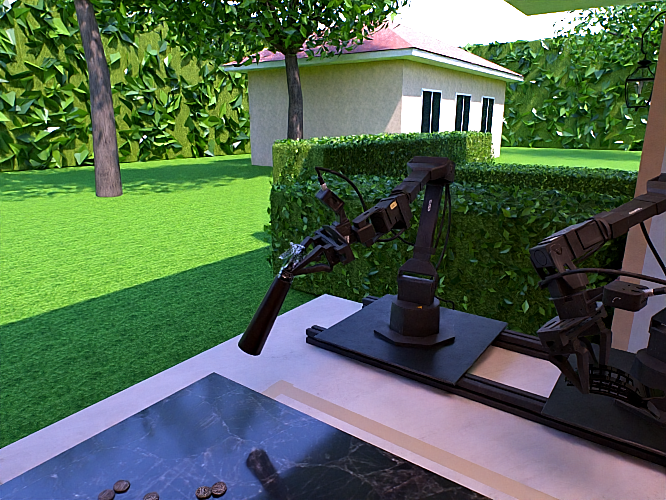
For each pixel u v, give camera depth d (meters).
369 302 1.462
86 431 0.908
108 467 0.811
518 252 2.860
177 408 0.977
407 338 1.173
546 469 0.810
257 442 0.874
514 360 1.178
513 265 2.896
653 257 2.074
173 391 1.042
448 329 1.224
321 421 0.935
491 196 3.664
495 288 2.995
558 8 6.079
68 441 0.880
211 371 1.125
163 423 0.928
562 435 0.898
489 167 7.180
